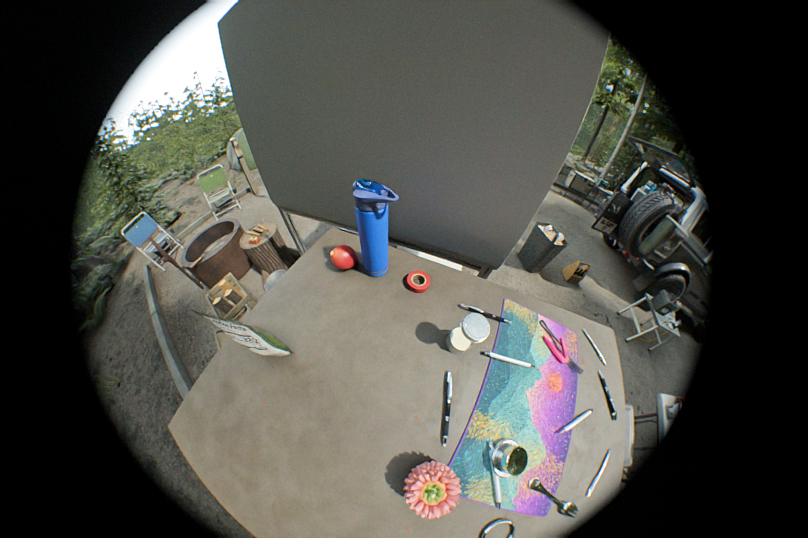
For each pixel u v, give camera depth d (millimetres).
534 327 369
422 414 265
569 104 180
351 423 252
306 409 260
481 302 426
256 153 632
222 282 1167
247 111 466
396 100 330
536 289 1560
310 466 191
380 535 112
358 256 527
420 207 538
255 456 182
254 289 1505
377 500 159
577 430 190
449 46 202
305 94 375
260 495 132
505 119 270
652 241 709
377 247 389
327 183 618
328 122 430
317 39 241
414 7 152
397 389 297
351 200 636
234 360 301
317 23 205
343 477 184
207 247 1582
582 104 164
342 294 438
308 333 365
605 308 1340
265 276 1488
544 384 275
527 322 379
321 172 589
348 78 315
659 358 738
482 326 271
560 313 392
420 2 141
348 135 445
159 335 922
